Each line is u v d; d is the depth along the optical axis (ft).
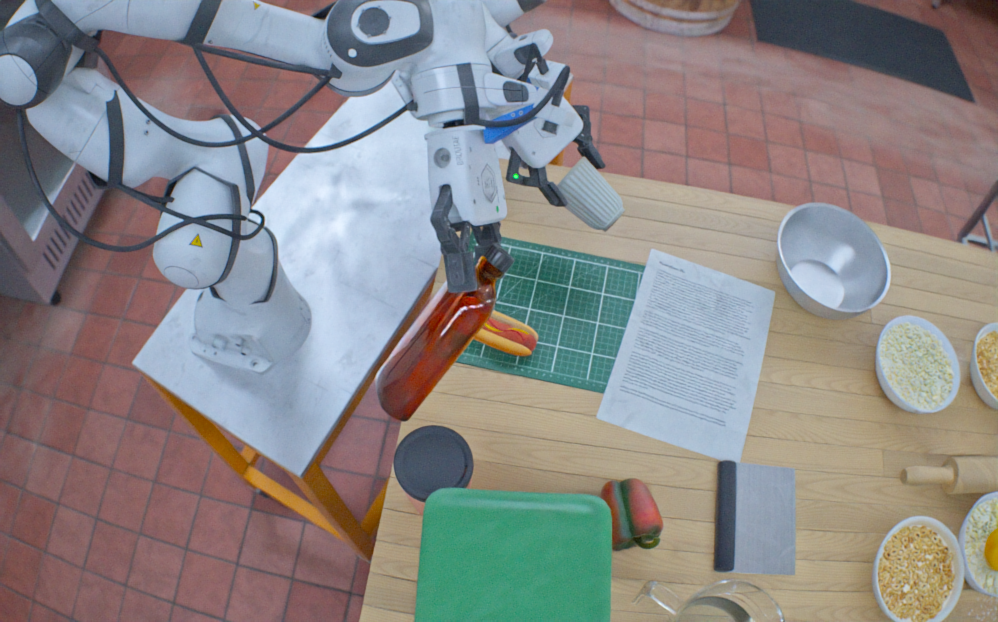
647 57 8.789
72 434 6.055
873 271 3.379
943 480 2.837
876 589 2.530
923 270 3.587
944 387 3.013
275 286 3.370
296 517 5.787
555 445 3.074
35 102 2.032
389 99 4.728
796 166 7.901
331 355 3.748
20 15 1.899
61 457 5.928
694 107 8.332
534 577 2.199
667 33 9.070
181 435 6.122
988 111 8.809
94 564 5.425
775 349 3.320
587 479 2.997
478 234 2.676
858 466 3.008
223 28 2.280
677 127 8.138
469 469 2.575
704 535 2.865
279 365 3.711
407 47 2.248
